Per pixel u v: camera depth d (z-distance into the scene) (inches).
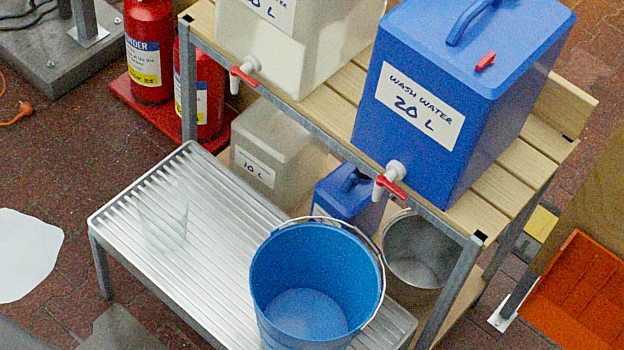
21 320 90.66
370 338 76.91
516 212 66.95
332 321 77.02
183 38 76.22
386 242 87.64
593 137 113.99
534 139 71.41
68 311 91.81
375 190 65.16
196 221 83.51
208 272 80.47
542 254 84.35
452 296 72.04
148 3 95.65
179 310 77.46
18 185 100.15
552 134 71.94
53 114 106.56
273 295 77.27
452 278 70.33
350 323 76.07
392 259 91.99
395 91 60.78
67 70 105.98
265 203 84.29
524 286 90.86
